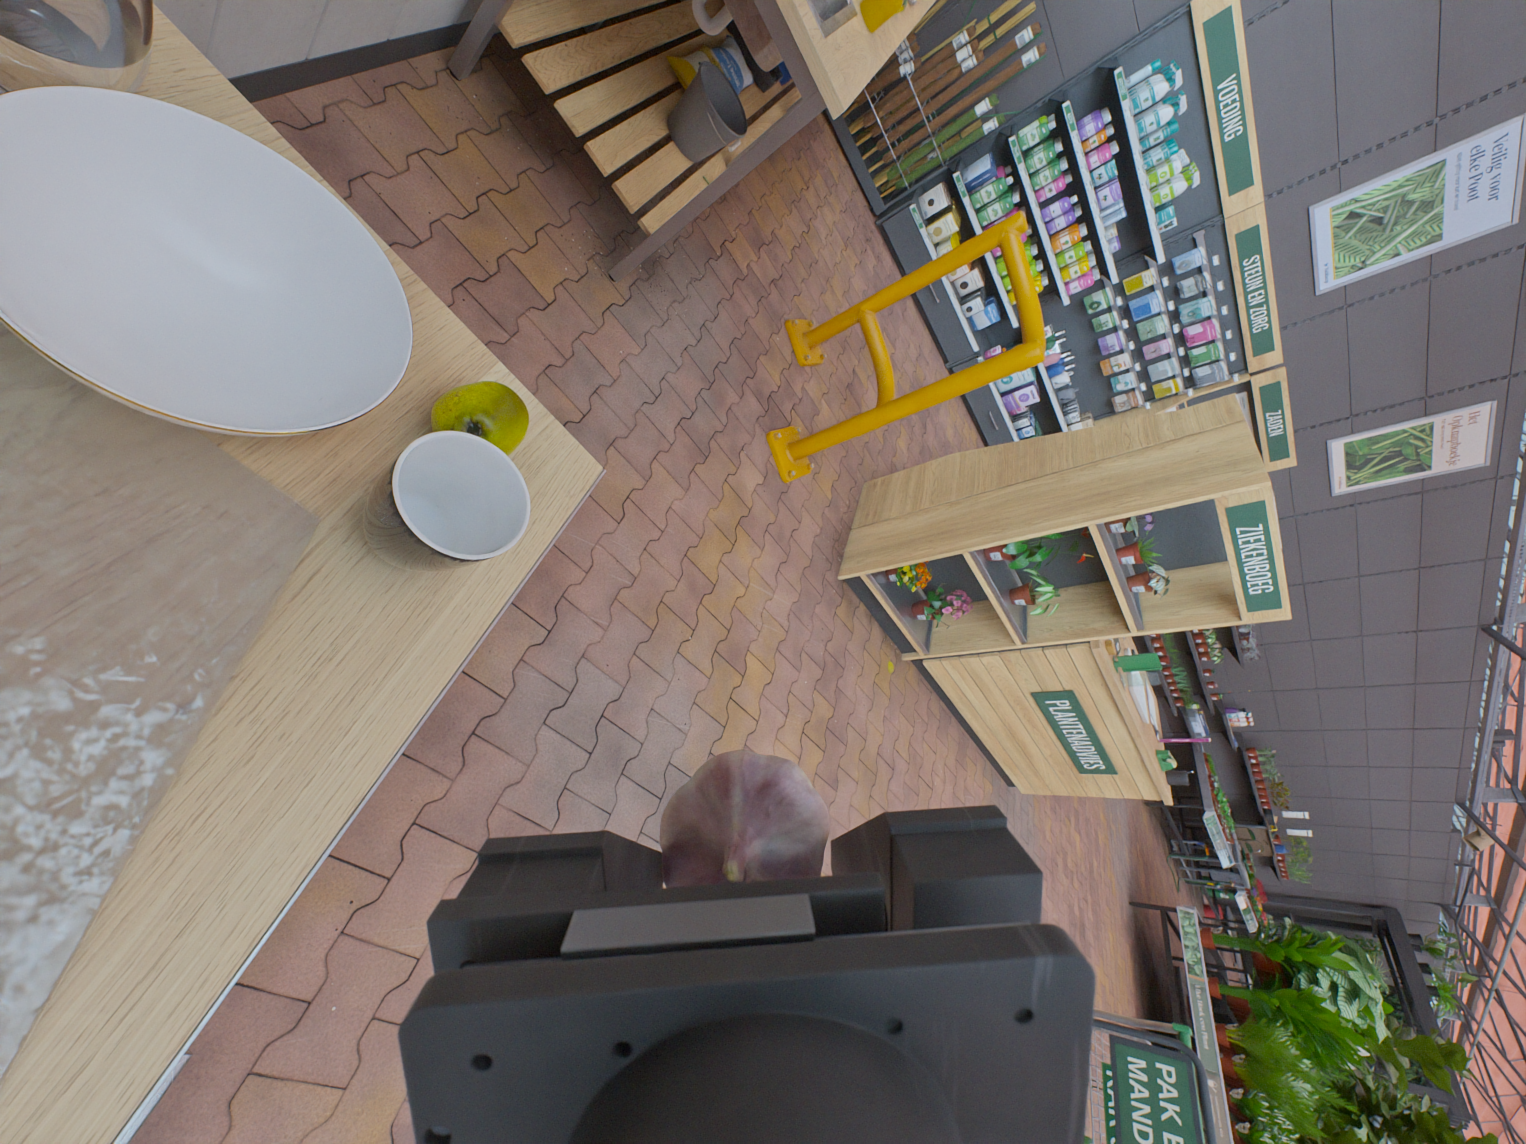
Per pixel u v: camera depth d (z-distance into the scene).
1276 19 3.129
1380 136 3.336
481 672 1.313
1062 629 2.555
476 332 1.476
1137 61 3.359
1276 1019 5.331
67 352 0.282
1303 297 4.010
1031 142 3.551
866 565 2.585
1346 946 5.240
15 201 0.272
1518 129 3.161
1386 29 3.045
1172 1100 1.605
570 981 0.082
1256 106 3.394
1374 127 3.317
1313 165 3.507
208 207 0.337
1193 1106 1.576
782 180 3.047
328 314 0.381
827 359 3.033
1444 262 3.659
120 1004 0.275
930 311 4.363
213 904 0.305
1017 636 2.596
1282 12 3.105
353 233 0.361
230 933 0.308
